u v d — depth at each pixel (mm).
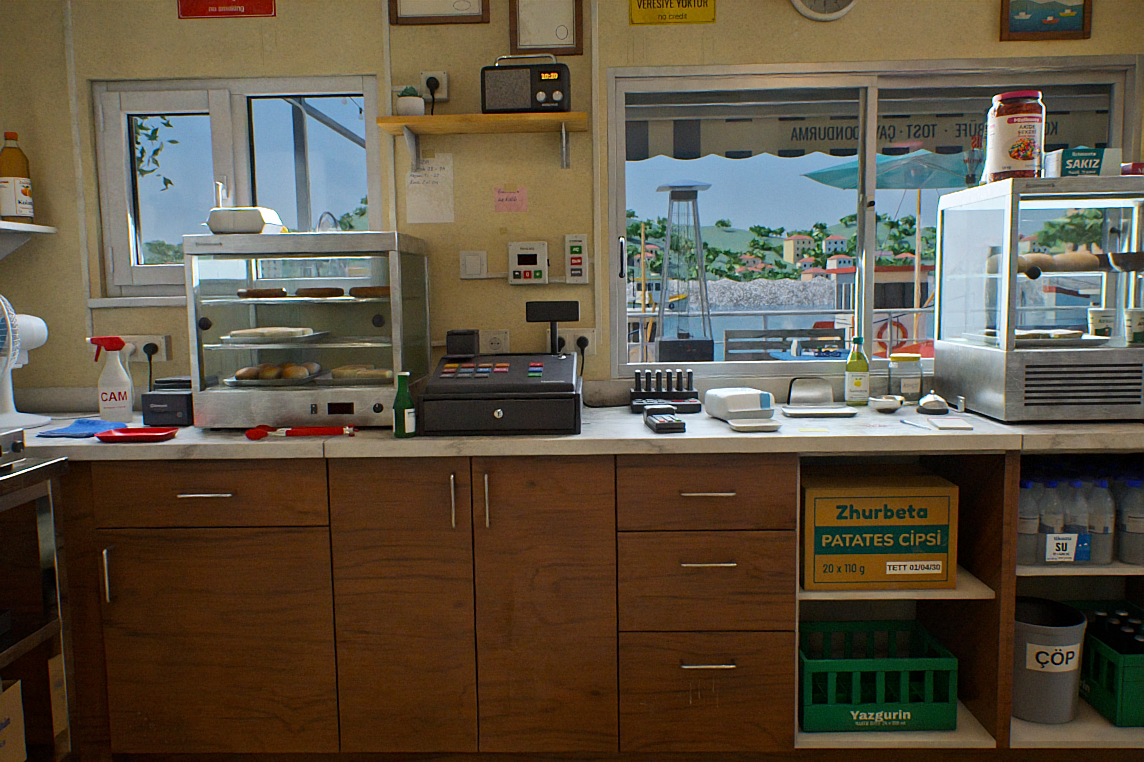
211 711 2228
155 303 2682
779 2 2578
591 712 2202
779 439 2094
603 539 2156
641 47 2601
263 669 2213
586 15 2596
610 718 2202
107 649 2218
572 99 2622
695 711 2195
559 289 2680
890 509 2198
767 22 2585
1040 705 2280
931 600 2614
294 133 5674
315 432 2178
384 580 2181
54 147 2676
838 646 2763
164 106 2658
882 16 2575
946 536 2204
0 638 1952
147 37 2635
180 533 2182
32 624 2032
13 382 2754
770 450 2097
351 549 2175
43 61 2650
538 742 2214
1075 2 2548
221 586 2193
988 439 2081
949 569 2213
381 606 2188
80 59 2647
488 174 2650
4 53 2651
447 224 2669
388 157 2641
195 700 2226
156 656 2216
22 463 2018
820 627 2495
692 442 2100
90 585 2209
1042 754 2256
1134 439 2072
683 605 2168
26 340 2446
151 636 2211
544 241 2636
